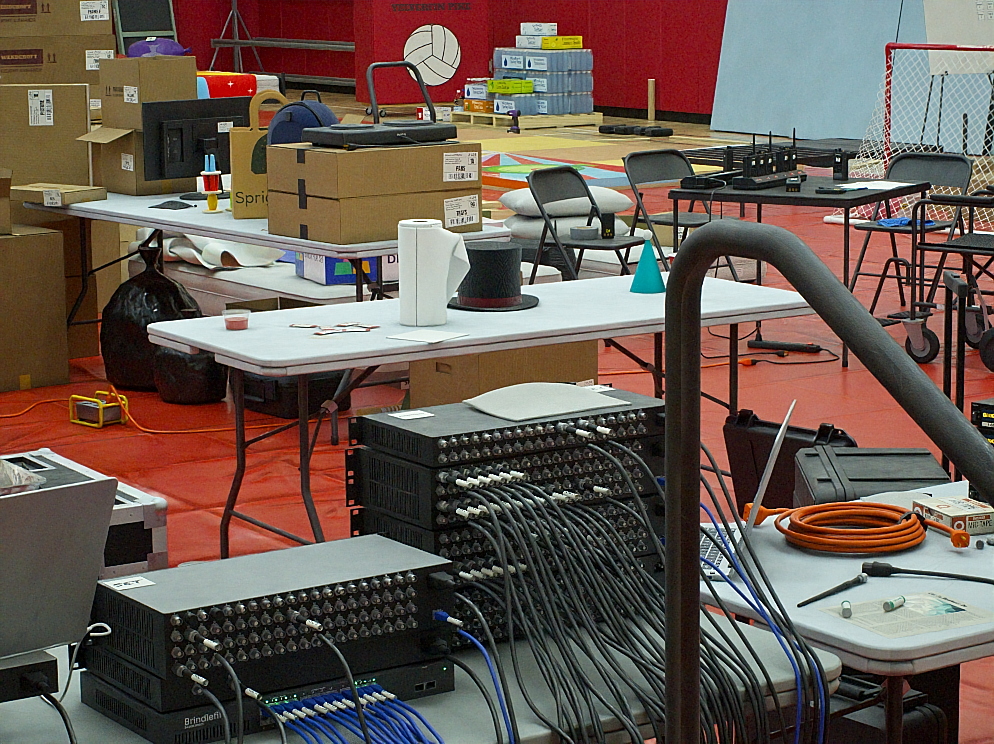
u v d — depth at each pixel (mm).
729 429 6843
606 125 23170
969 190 15569
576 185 11240
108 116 10387
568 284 7422
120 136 10176
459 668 3479
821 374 10065
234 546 7273
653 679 3320
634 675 3436
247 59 31571
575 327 6606
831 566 4025
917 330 10270
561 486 3615
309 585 3226
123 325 9823
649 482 3721
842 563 4043
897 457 5278
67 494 2988
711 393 9667
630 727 3209
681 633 2190
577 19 25706
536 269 10989
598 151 20012
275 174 8756
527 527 3389
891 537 4092
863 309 1967
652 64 24706
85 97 10469
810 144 17185
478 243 7048
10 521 2948
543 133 23265
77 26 13028
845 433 6575
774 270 13292
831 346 10762
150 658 3144
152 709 3164
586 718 3247
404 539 3580
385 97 25629
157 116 9988
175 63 10289
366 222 8525
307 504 6419
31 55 12934
